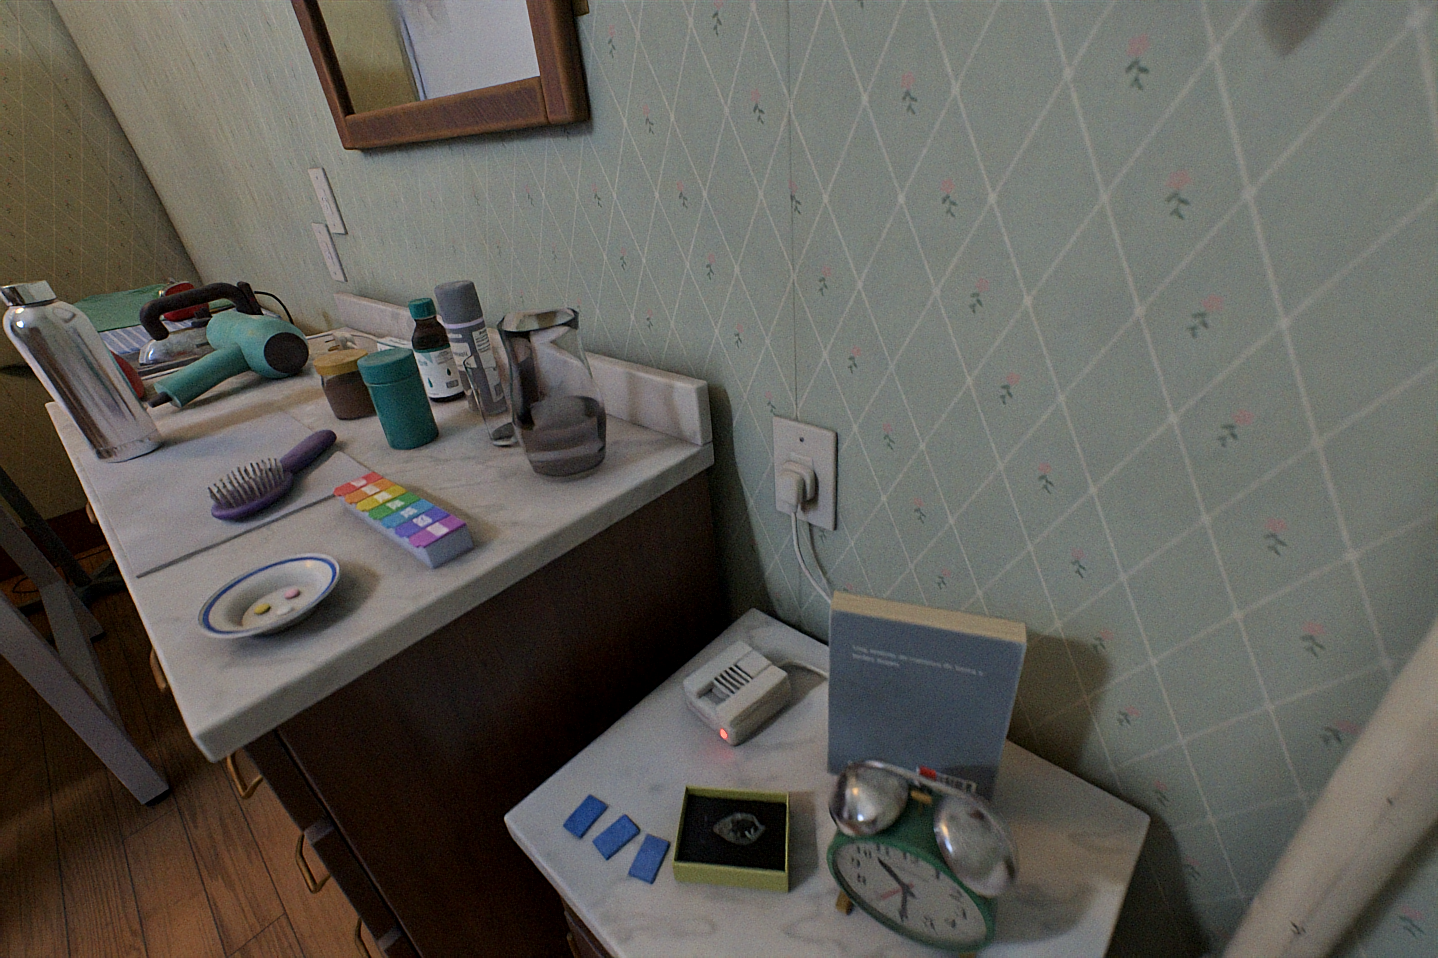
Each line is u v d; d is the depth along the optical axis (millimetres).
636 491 639
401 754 546
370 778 531
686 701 655
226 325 1070
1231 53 329
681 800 573
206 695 440
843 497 639
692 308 671
